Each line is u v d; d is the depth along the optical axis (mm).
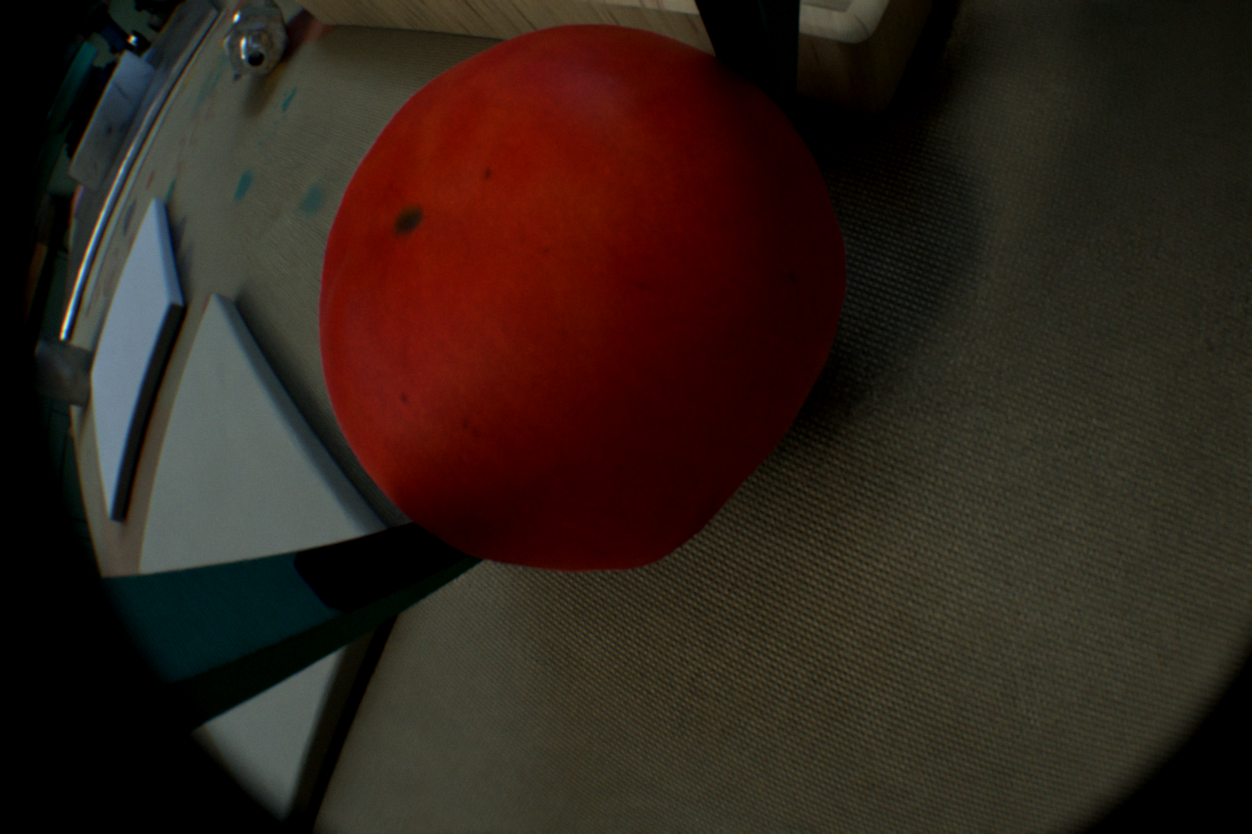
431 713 84
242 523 105
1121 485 60
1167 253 66
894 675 63
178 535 119
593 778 71
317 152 155
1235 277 60
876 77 80
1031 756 51
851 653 66
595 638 79
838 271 51
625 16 95
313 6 172
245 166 181
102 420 179
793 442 79
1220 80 67
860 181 87
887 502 72
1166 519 56
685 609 76
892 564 69
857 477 74
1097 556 58
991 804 50
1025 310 72
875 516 72
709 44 92
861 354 79
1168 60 72
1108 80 76
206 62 288
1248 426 54
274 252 148
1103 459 62
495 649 84
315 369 123
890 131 88
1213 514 53
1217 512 52
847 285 83
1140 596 54
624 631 78
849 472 75
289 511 99
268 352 134
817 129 93
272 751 83
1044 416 67
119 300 204
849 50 75
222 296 145
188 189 212
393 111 142
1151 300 65
